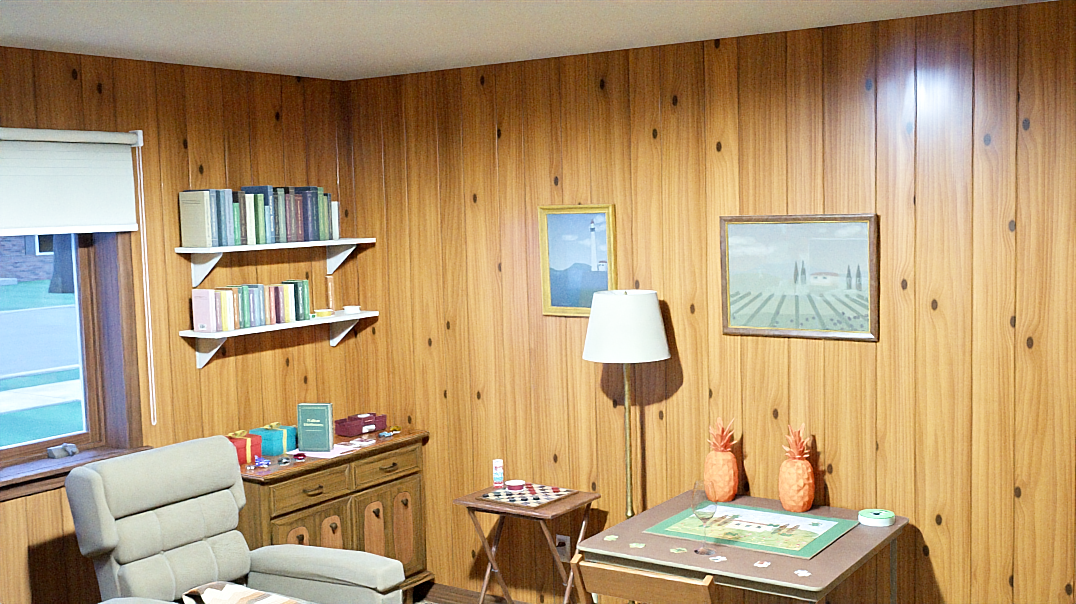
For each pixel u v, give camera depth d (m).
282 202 4.855
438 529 5.315
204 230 4.533
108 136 4.275
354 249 5.461
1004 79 3.754
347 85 5.395
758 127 4.252
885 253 4.025
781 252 4.227
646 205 4.548
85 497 3.758
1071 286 3.694
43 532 4.195
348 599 3.915
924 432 4.003
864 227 4.040
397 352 5.363
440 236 5.156
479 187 5.008
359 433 5.159
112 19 3.528
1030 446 3.808
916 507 4.042
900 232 3.989
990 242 3.823
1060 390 3.740
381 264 5.372
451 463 5.236
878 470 4.108
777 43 4.182
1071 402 3.724
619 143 4.592
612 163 4.619
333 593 3.954
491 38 4.151
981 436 3.895
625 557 3.678
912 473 4.039
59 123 4.204
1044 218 3.722
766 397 4.328
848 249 4.082
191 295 4.713
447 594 5.302
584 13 3.653
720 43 4.309
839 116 4.076
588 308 4.722
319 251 5.304
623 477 4.719
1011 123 3.754
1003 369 3.835
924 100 3.904
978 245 3.846
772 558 3.598
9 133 3.955
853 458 4.156
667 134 4.468
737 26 4.020
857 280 4.077
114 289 4.444
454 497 5.243
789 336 4.232
